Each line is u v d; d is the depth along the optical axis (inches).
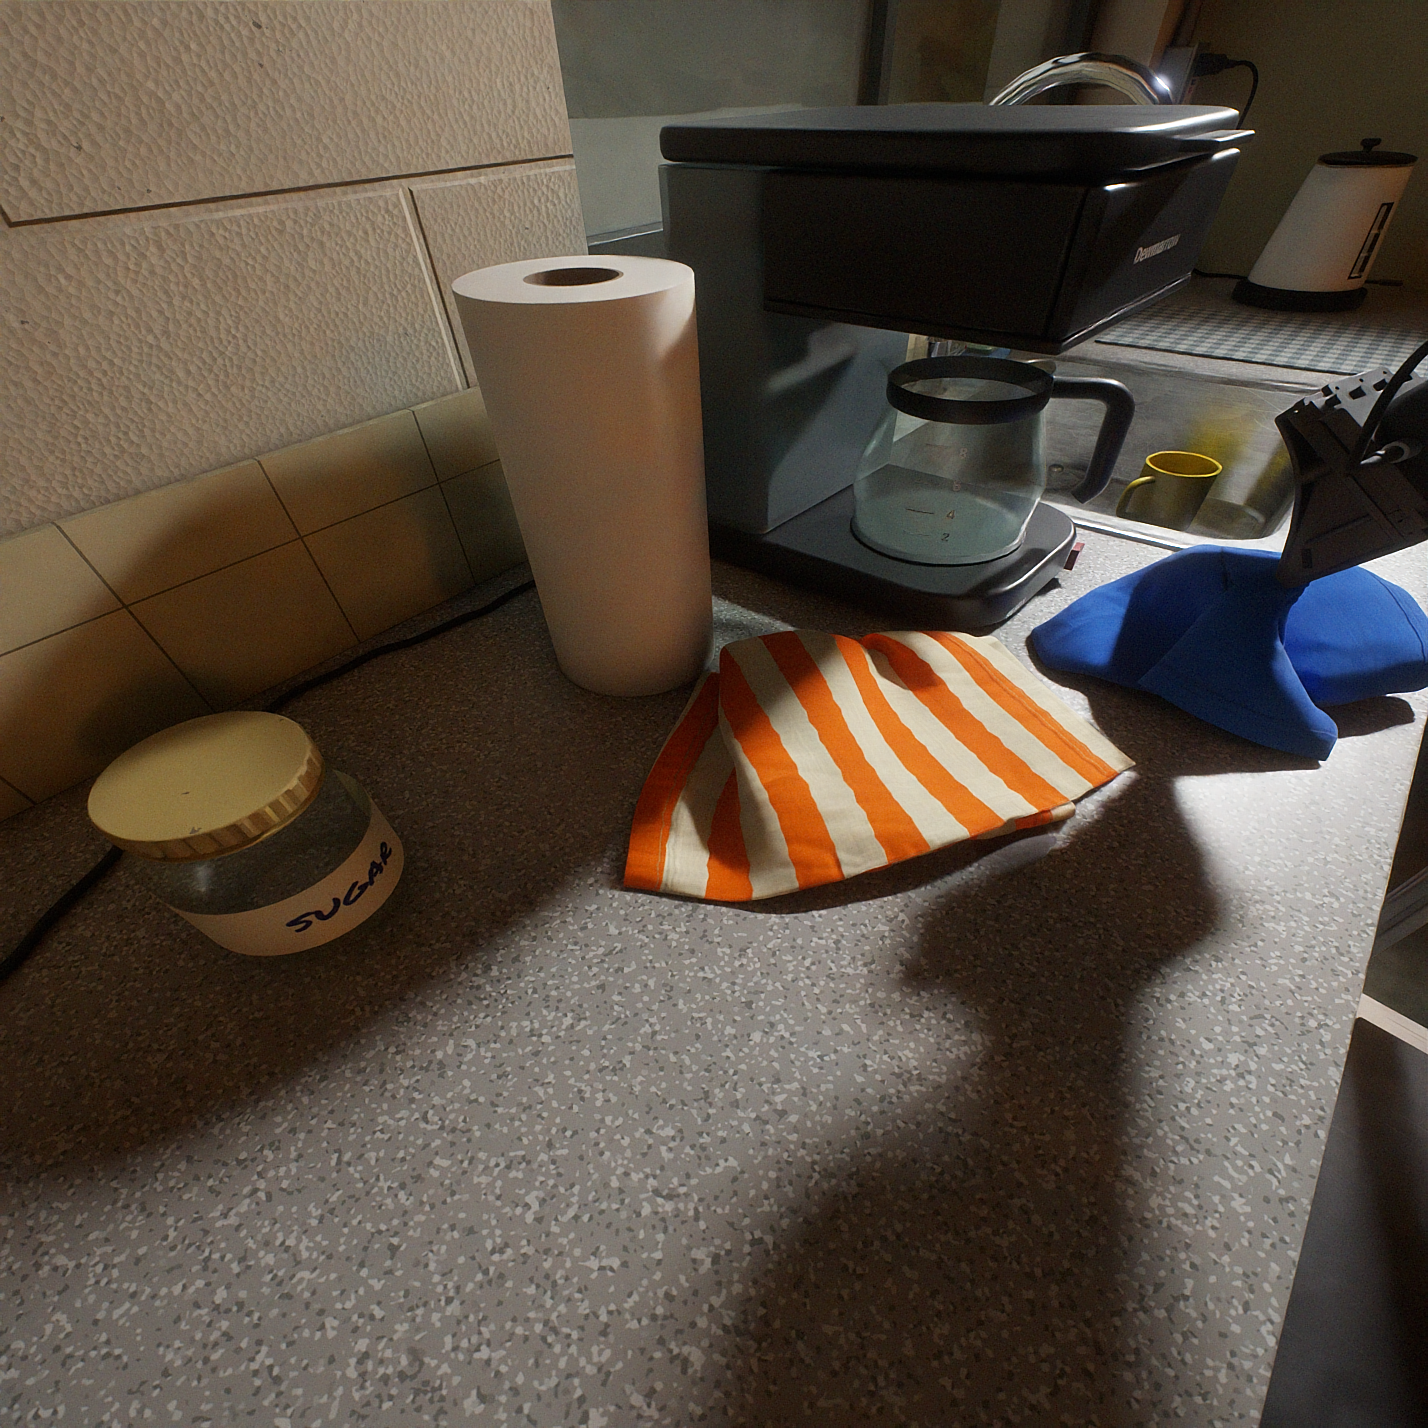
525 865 16.13
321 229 16.91
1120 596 21.40
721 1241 10.88
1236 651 17.71
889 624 22.60
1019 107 18.26
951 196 14.49
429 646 22.39
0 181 12.93
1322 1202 30.96
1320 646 18.76
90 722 17.91
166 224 14.85
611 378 13.76
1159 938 14.40
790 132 15.56
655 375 14.12
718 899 15.24
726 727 18.10
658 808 17.13
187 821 11.57
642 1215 11.16
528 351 13.37
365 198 17.28
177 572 17.77
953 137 13.89
